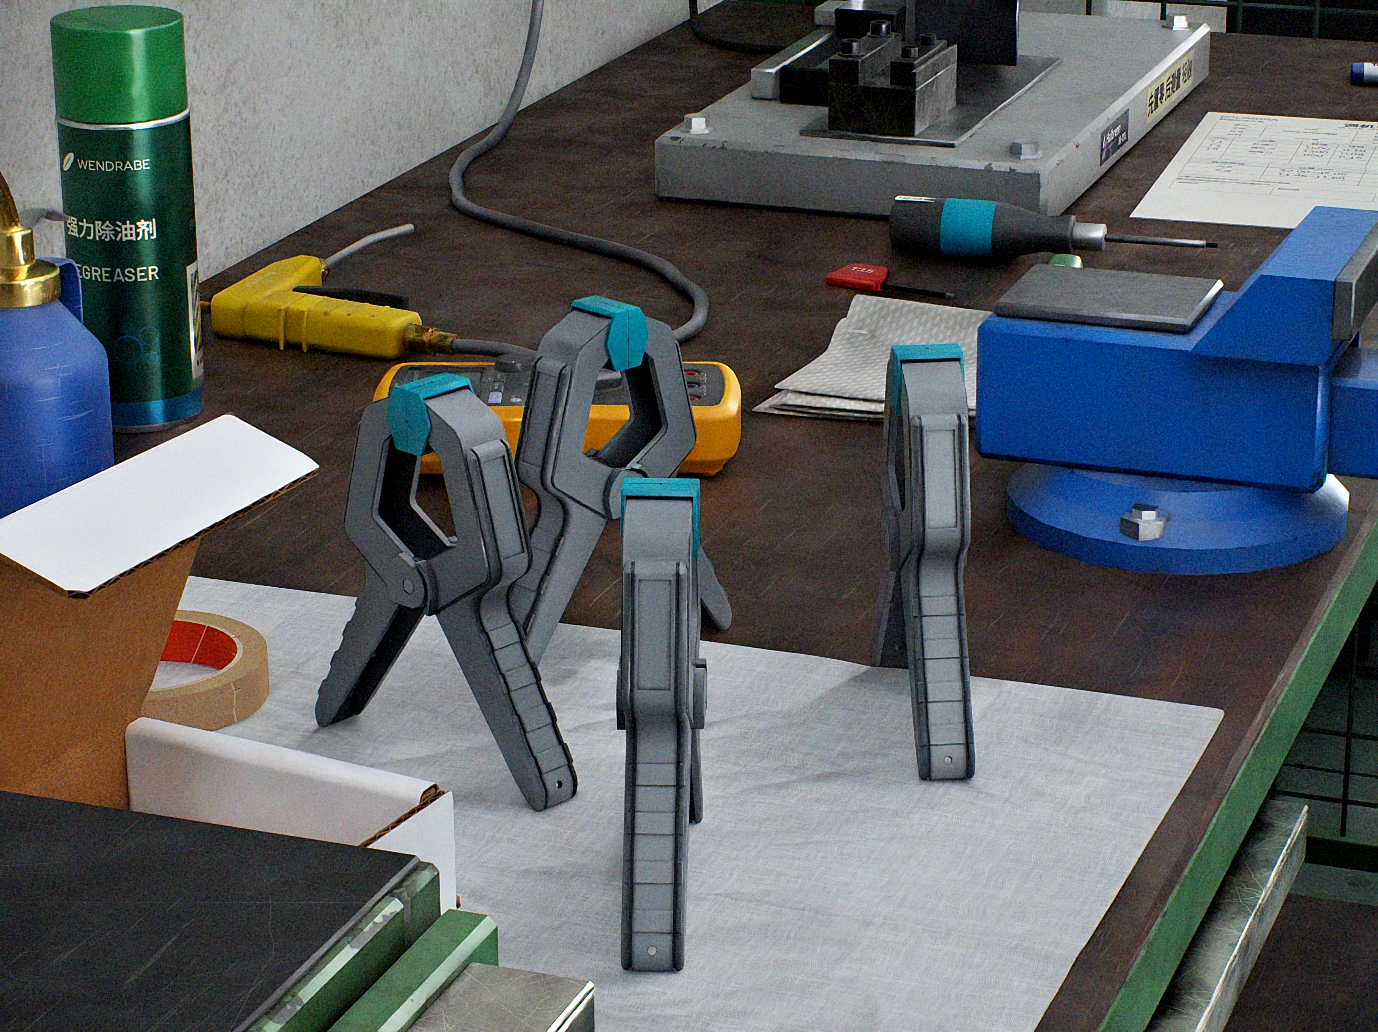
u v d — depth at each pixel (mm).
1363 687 3630
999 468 1657
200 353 1732
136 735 1237
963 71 2290
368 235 2018
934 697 1303
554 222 2102
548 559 1378
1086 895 1212
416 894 885
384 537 1298
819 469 1657
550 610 1379
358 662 1328
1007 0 2264
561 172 2222
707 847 1251
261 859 893
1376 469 1522
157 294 1697
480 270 1999
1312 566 1527
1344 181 2184
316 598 1494
